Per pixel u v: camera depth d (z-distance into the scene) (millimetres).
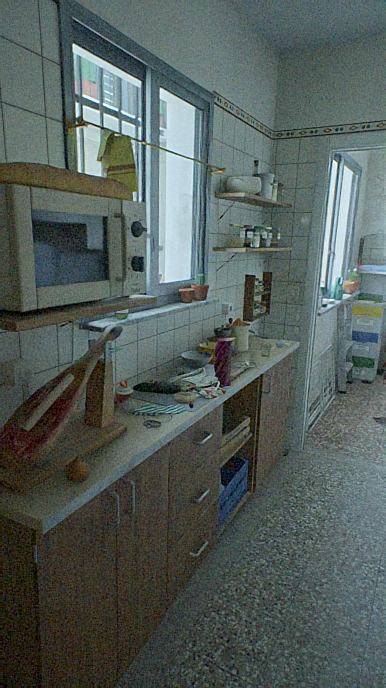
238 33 2287
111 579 1334
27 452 1103
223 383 1889
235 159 2462
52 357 1450
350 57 2625
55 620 1134
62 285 975
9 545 1081
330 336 4302
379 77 2575
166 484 1558
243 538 2300
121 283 1157
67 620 1177
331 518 2489
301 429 3203
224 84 2231
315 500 2653
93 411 1404
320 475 2934
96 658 1323
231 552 2197
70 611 1182
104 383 1377
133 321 1648
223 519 2250
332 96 2705
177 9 1801
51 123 1323
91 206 1020
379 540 2325
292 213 2946
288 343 2671
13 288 887
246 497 2453
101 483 1157
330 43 2645
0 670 1204
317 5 2232
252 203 2638
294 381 3167
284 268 3042
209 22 2027
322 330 3935
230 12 2185
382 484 2854
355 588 2004
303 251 2960
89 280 1058
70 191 986
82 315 1020
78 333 1542
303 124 2811
